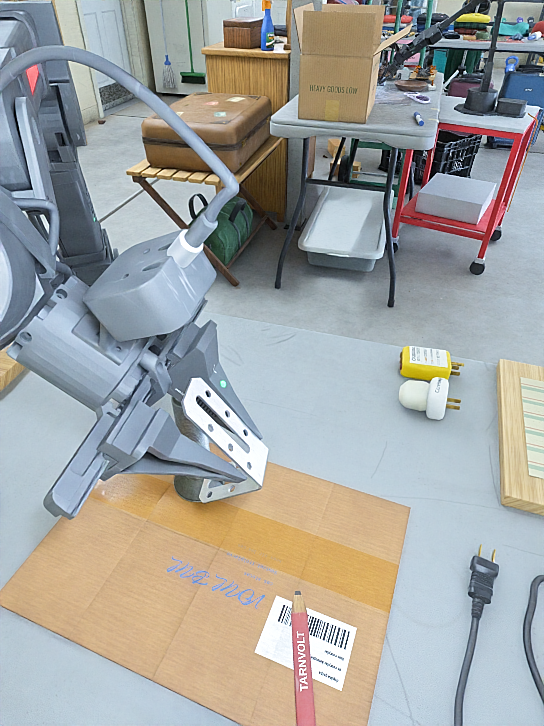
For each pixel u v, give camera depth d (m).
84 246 0.618
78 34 4.129
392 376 0.670
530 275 2.366
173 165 2.008
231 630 0.411
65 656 0.398
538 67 3.673
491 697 0.379
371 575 0.449
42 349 0.245
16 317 0.208
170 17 4.860
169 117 0.170
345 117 1.705
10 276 0.183
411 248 2.578
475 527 0.492
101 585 0.440
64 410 0.615
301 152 2.492
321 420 0.605
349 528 0.486
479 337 1.972
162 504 0.505
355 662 0.393
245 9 5.534
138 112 4.800
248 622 0.416
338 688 0.379
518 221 2.858
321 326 2.022
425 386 0.598
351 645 0.403
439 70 6.075
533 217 2.905
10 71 0.182
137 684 0.383
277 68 2.316
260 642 0.404
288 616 0.420
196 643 0.403
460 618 0.424
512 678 0.389
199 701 0.372
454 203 2.289
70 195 0.526
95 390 0.256
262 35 2.256
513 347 1.923
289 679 0.383
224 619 0.418
